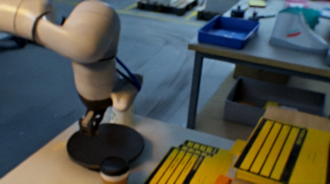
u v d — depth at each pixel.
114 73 0.625
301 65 1.685
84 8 0.518
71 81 3.091
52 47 0.523
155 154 1.016
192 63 3.535
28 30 0.515
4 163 2.148
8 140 2.342
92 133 0.735
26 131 2.436
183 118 2.667
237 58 1.795
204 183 0.922
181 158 1.004
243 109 2.212
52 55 3.546
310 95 2.412
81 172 0.938
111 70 0.603
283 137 0.780
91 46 0.497
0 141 2.329
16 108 2.680
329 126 0.864
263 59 1.744
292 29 1.813
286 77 2.673
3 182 0.894
